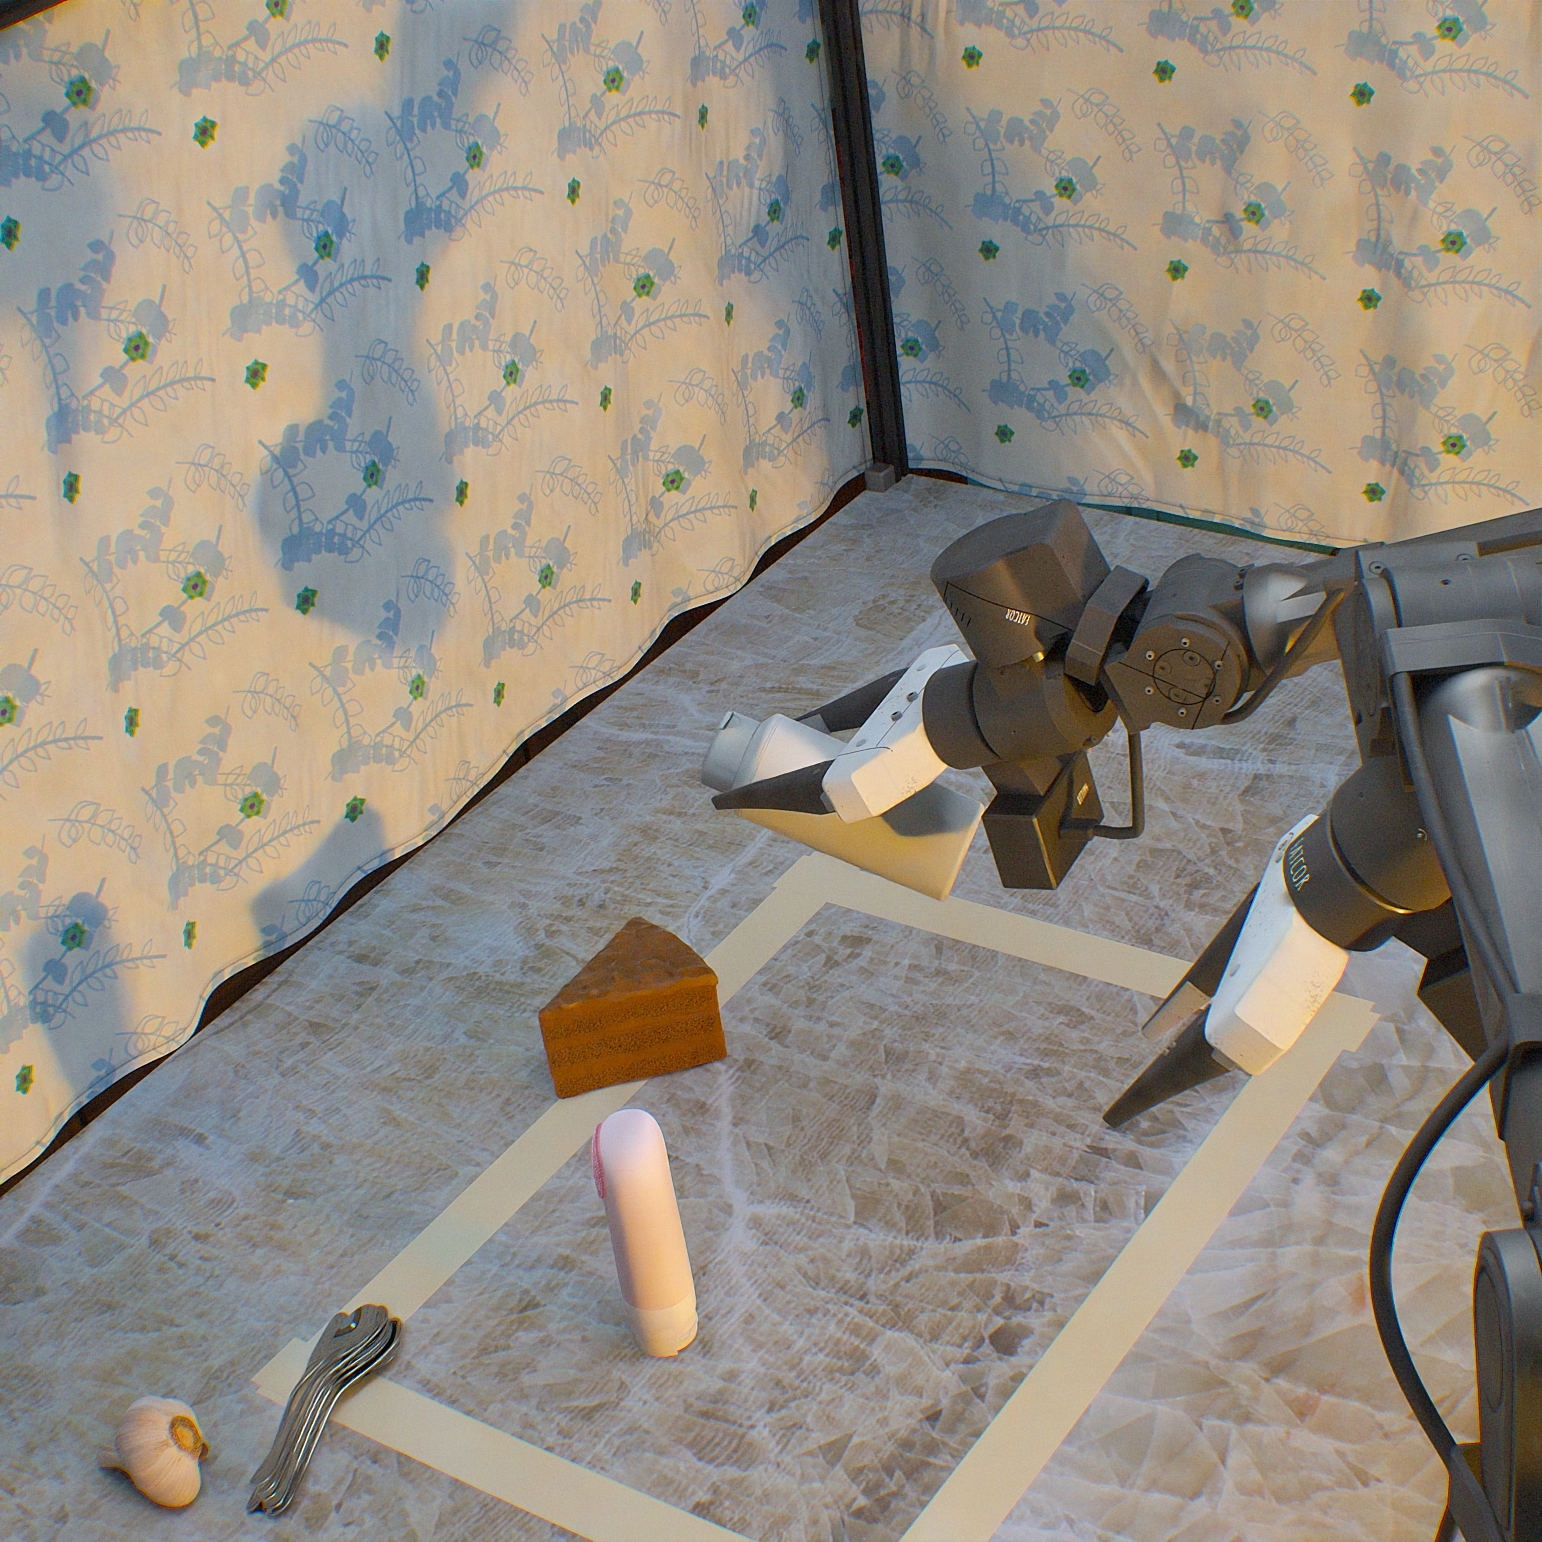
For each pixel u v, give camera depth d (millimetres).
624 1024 1535
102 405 1494
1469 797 823
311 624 1682
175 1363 1394
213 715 1622
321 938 1724
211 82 1499
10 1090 1531
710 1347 1363
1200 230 1936
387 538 1710
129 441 1516
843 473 2192
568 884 1744
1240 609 1232
